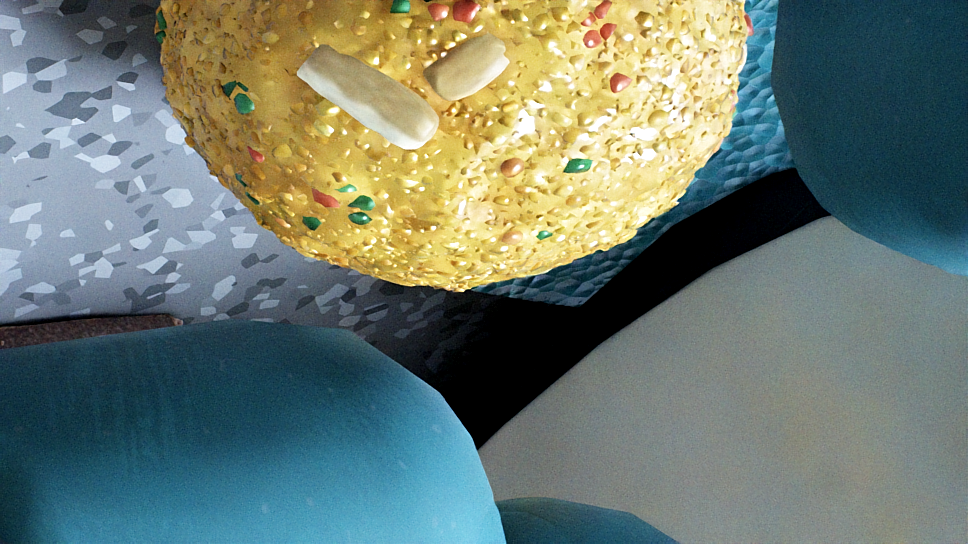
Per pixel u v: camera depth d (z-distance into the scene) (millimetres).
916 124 78
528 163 137
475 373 230
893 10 78
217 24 139
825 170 86
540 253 147
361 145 135
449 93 132
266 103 136
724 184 217
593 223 145
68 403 80
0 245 184
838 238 212
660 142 141
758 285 210
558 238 146
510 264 148
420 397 89
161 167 184
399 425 86
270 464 81
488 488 91
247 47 136
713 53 142
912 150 79
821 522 196
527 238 144
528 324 225
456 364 242
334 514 82
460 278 150
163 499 78
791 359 204
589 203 143
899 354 202
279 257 206
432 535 85
